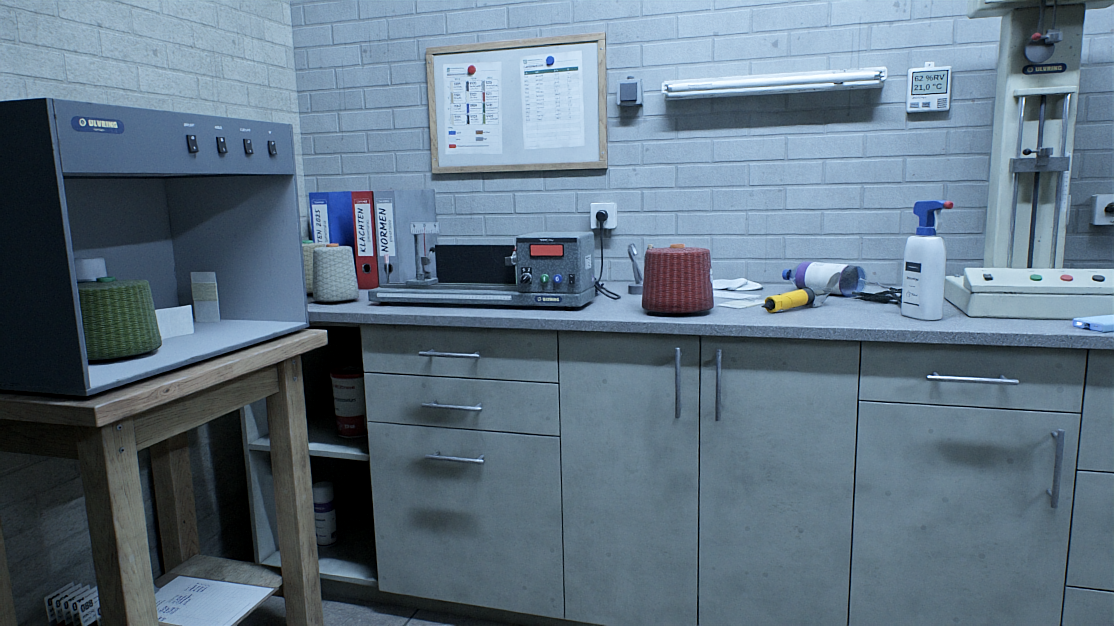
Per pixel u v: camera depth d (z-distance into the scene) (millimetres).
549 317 1830
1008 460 1586
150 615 1490
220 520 2372
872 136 2158
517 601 2004
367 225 2361
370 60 2583
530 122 2439
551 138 2428
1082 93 1991
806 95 2192
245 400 1772
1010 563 1620
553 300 1915
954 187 2118
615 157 2389
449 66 2489
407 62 2544
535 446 1910
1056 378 1533
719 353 1686
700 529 1816
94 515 1416
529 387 1887
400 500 2061
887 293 1893
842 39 2139
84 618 1630
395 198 2322
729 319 1744
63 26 1816
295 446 1922
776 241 2286
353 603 2221
